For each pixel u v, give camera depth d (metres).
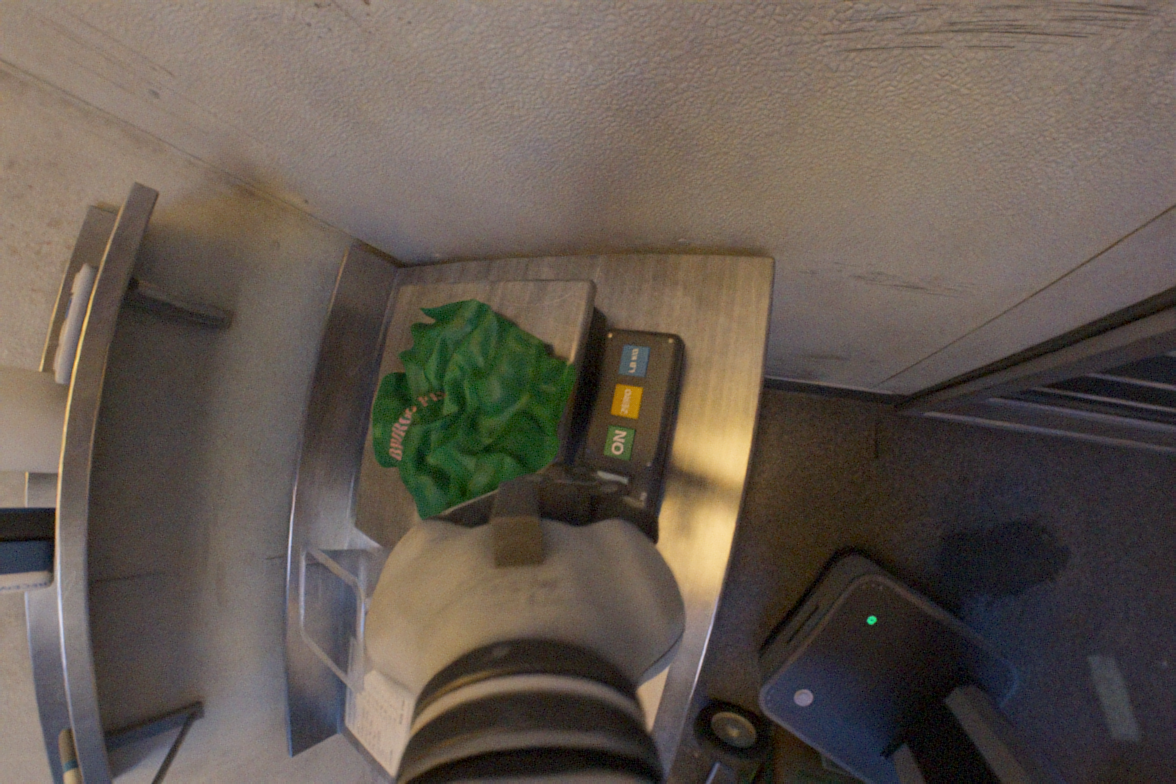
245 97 0.205
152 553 0.293
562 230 0.411
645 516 0.154
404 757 0.050
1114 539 0.604
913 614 0.655
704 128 0.219
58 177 0.177
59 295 0.196
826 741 0.663
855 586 0.726
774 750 0.835
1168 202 0.112
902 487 0.918
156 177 0.260
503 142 0.267
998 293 0.290
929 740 0.522
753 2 0.126
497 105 0.226
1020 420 0.695
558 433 0.310
